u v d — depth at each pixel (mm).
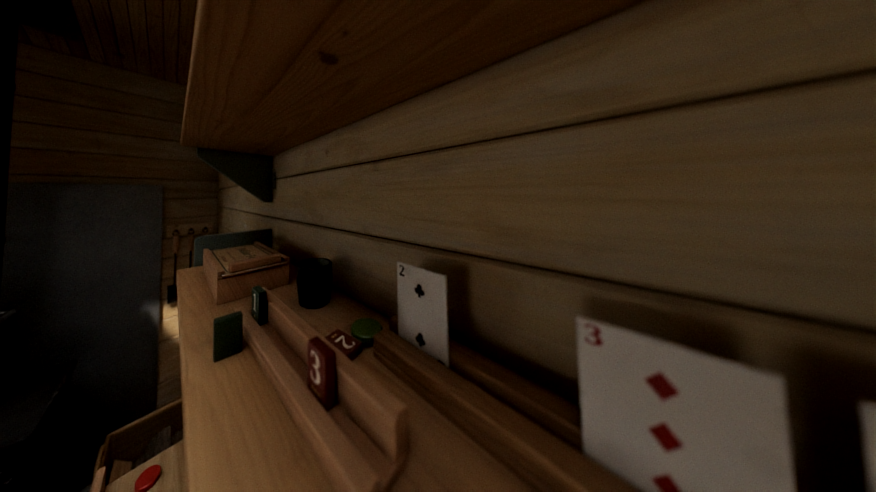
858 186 99
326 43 181
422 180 273
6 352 925
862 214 99
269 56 197
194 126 389
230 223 1159
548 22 161
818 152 106
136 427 1115
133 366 1171
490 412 148
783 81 113
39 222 993
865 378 97
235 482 130
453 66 215
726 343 122
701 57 130
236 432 158
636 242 146
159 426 1171
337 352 189
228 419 167
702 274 128
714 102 128
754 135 117
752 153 118
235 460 141
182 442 515
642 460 110
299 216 534
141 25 1032
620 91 153
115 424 1120
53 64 1056
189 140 483
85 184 1087
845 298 101
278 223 637
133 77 1240
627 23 151
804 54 108
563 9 150
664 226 138
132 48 1122
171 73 1300
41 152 1023
